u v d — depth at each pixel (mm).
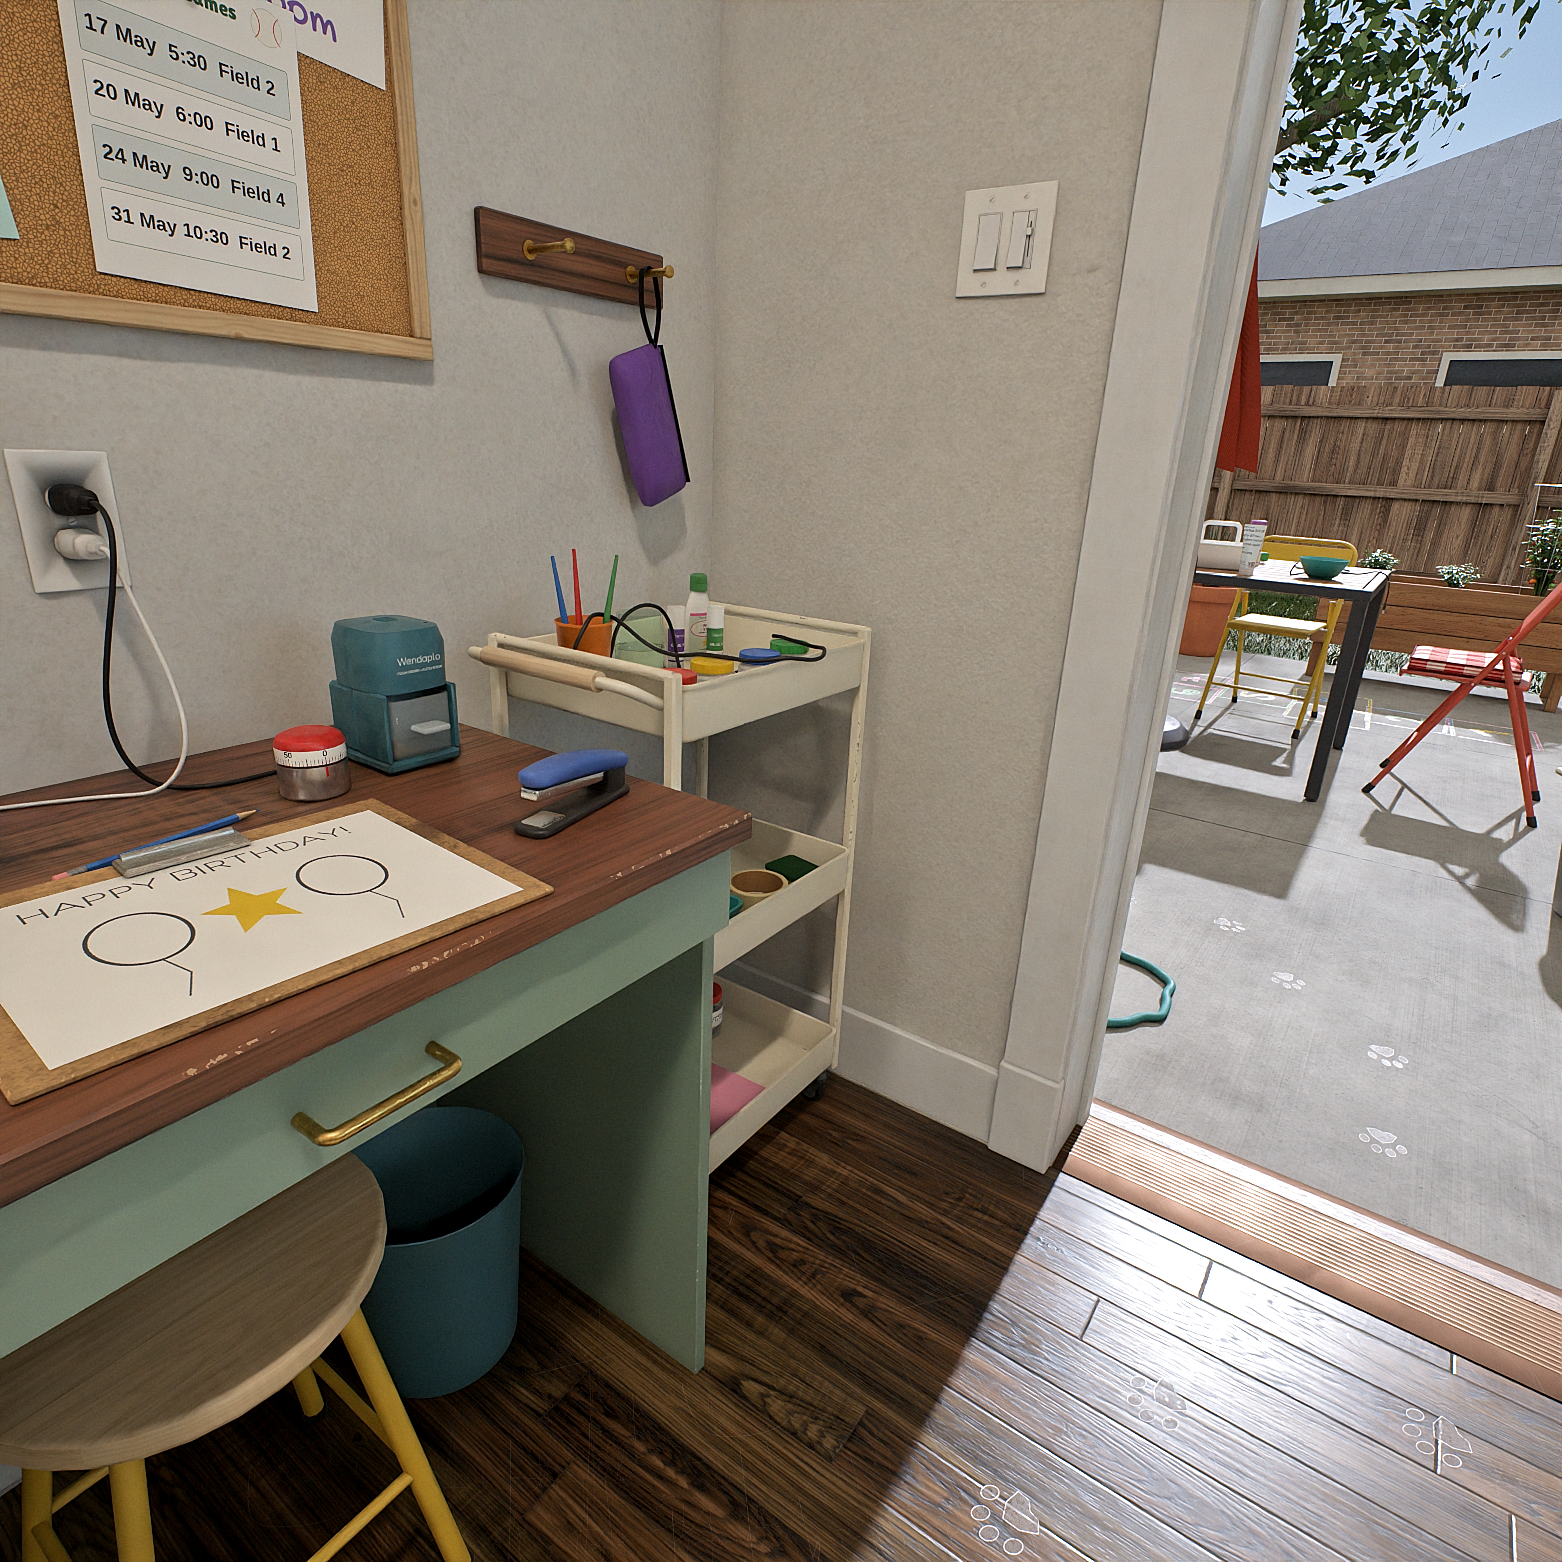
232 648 1000
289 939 629
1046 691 1323
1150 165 1072
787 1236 1363
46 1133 458
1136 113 1084
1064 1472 1063
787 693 1224
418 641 933
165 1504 989
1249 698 4712
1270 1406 1149
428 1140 1211
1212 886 2571
